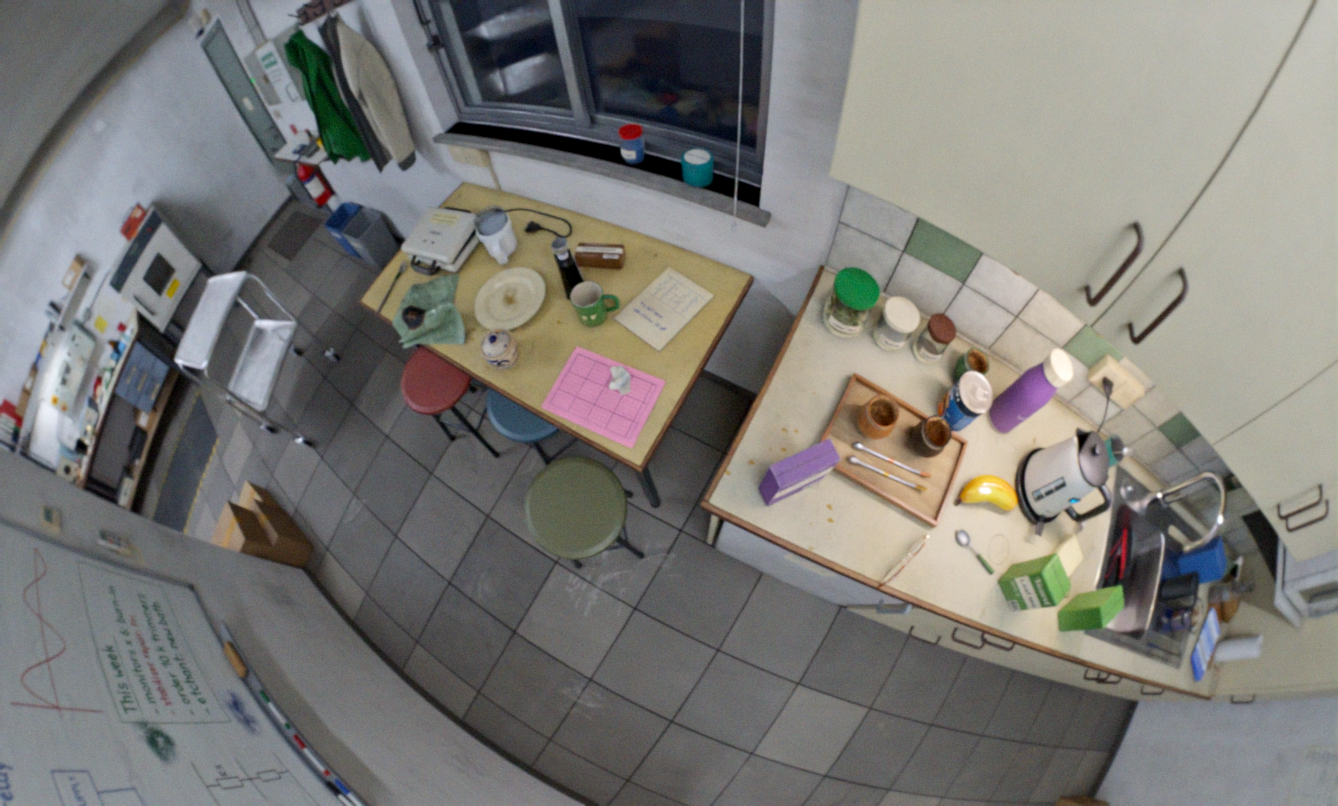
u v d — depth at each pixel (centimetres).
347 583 164.6
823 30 54.5
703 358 114.7
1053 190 29.8
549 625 158.3
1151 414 64.1
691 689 145.8
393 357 211.2
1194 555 52.7
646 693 145.9
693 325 118.6
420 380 150.3
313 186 208.7
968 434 86.8
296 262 256.4
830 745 130.0
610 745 136.7
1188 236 18.5
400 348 213.0
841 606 154.6
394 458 189.0
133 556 50.6
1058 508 68.9
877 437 82.8
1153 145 16.3
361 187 202.3
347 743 76.3
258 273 261.3
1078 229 30.7
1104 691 94.9
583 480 133.2
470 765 109.6
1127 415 71.4
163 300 166.4
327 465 189.1
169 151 138.0
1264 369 14.5
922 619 99.6
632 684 147.7
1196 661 39.8
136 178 116.3
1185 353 26.8
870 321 99.3
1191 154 12.8
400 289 132.1
